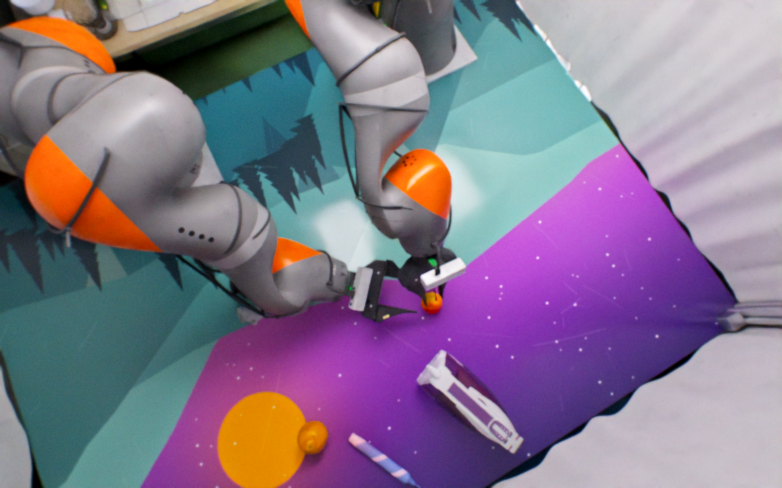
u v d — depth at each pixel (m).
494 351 0.944
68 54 0.584
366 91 0.534
